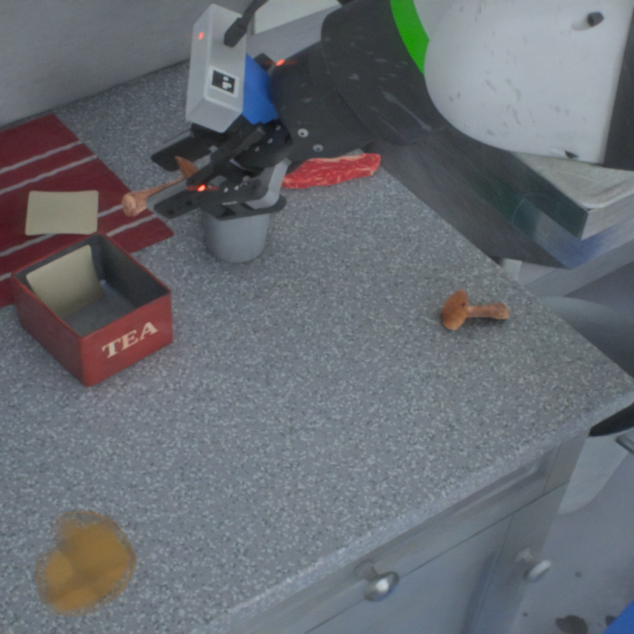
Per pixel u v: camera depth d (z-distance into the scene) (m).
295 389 1.159
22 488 1.079
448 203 1.651
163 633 1.001
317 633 1.215
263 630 1.149
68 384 1.151
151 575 1.033
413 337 1.205
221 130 0.830
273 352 1.186
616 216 1.437
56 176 1.320
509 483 1.230
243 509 1.076
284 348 1.189
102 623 1.004
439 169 1.589
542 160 1.444
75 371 1.144
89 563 1.036
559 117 0.640
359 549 1.072
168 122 1.383
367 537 1.066
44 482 1.084
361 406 1.151
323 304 1.226
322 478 1.100
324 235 1.285
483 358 1.193
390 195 1.326
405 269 1.260
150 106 1.398
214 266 1.251
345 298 1.232
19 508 1.067
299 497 1.086
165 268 1.247
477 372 1.182
